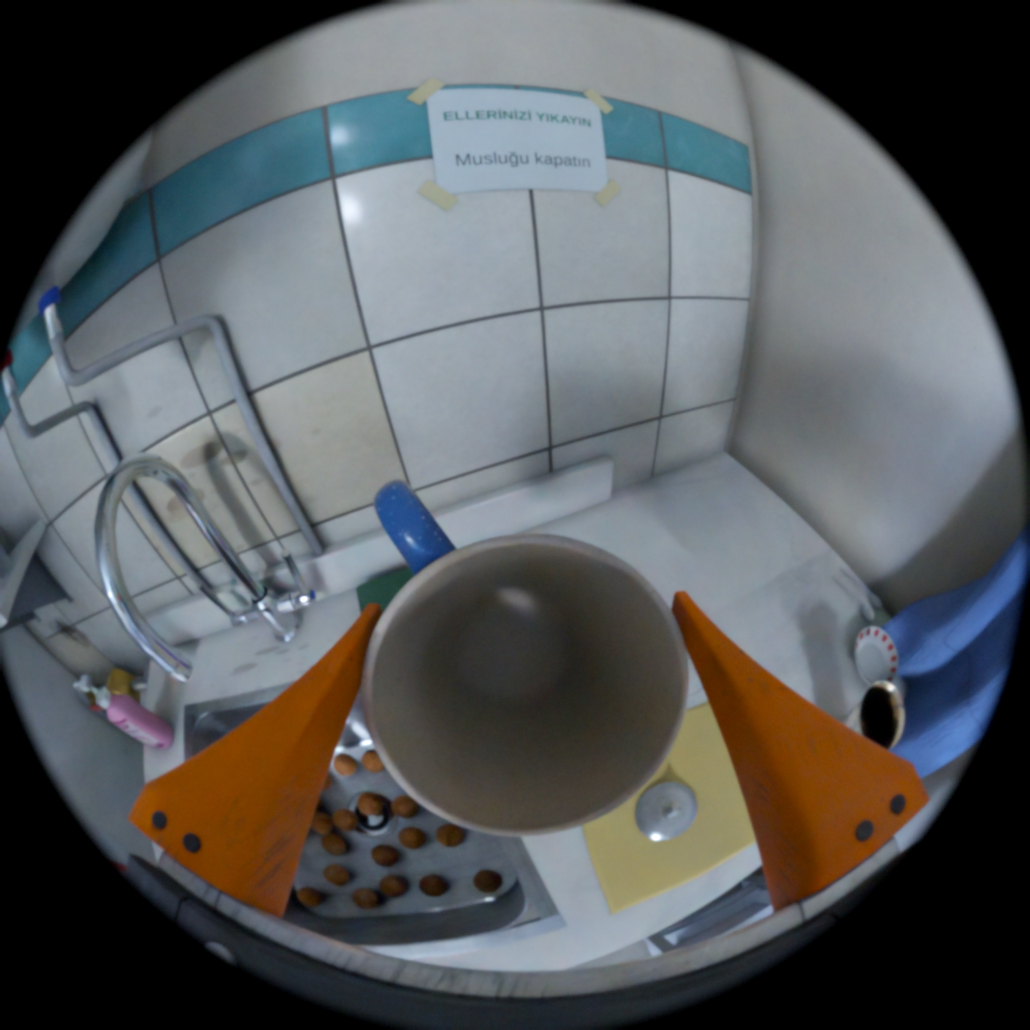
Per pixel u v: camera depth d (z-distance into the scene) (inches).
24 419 4.05
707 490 24.51
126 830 10.54
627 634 5.07
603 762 4.21
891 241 7.12
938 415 9.11
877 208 6.54
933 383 8.80
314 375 14.22
